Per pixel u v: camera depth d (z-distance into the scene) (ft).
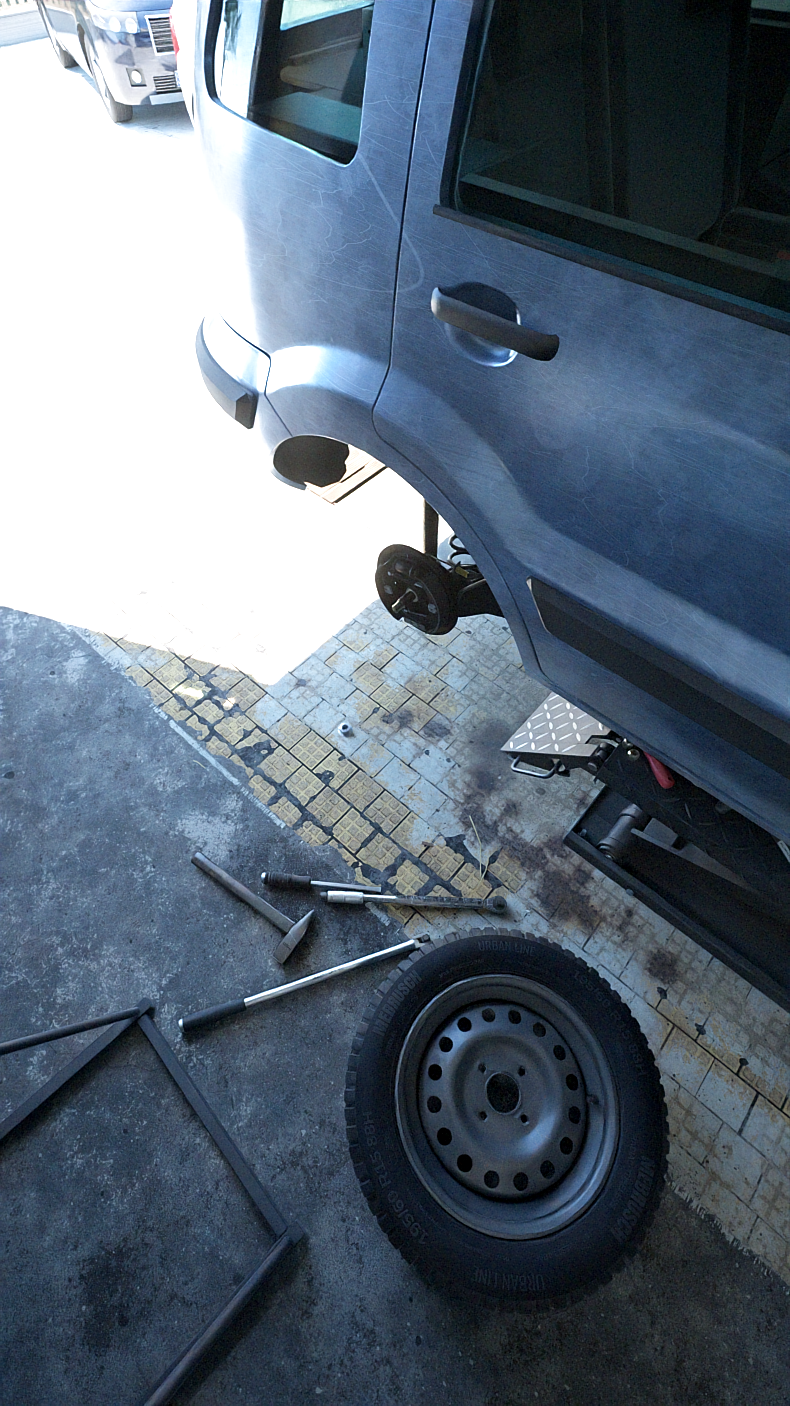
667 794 3.761
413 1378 3.446
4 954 4.696
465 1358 3.488
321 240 2.765
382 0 2.141
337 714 5.867
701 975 4.591
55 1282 3.672
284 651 6.288
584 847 4.966
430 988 3.968
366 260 2.662
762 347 1.906
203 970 4.620
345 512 7.432
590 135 3.550
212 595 6.718
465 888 4.954
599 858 4.915
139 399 8.812
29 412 8.645
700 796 3.749
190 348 9.582
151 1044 4.283
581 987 3.945
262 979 4.596
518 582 3.039
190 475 7.859
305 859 5.087
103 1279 3.678
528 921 4.810
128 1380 3.447
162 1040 4.294
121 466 7.967
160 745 5.687
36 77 25.224
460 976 4.016
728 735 2.681
